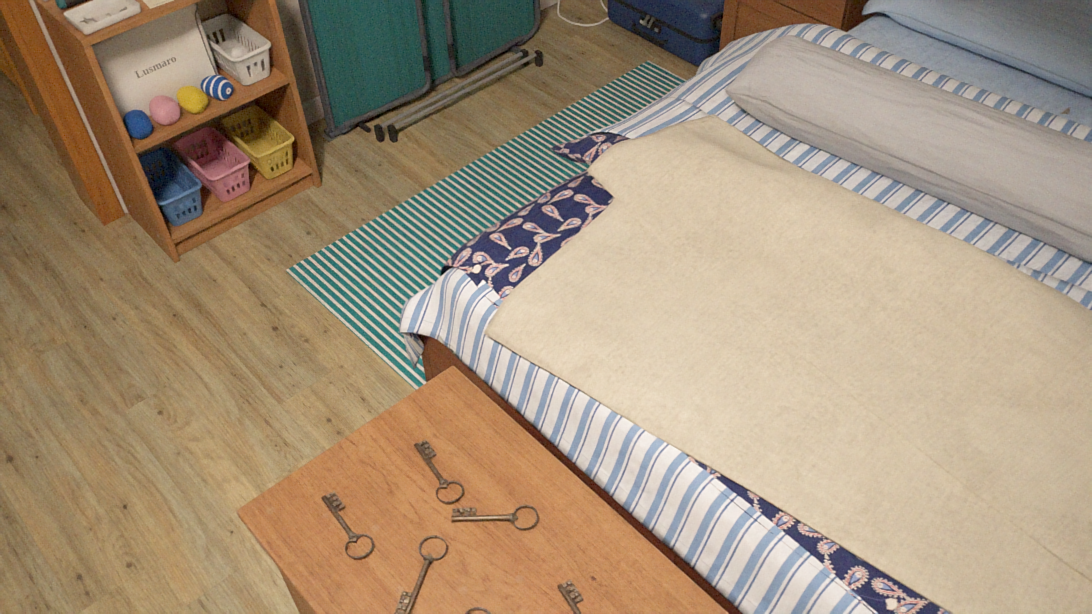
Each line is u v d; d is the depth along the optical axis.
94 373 2.530
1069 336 1.672
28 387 2.505
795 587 1.505
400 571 1.601
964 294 1.754
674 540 1.671
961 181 1.906
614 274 1.916
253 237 2.874
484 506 1.681
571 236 1.994
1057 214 1.816
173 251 2.782
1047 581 1.440
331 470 1.743
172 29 2.551
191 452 2.346
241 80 2.699
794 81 2.053
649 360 1.758
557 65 3.449
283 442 2.357
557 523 1.653
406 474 1.732
